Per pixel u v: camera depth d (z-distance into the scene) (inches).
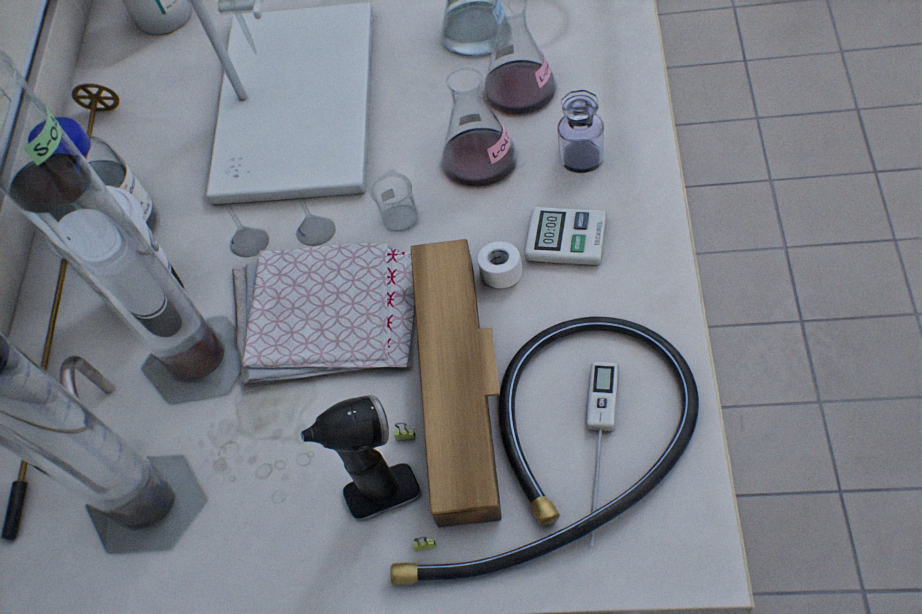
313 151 48.30
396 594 37.58
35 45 51.76
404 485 39.45
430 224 46.29
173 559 39.34
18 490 41.08
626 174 46.45
